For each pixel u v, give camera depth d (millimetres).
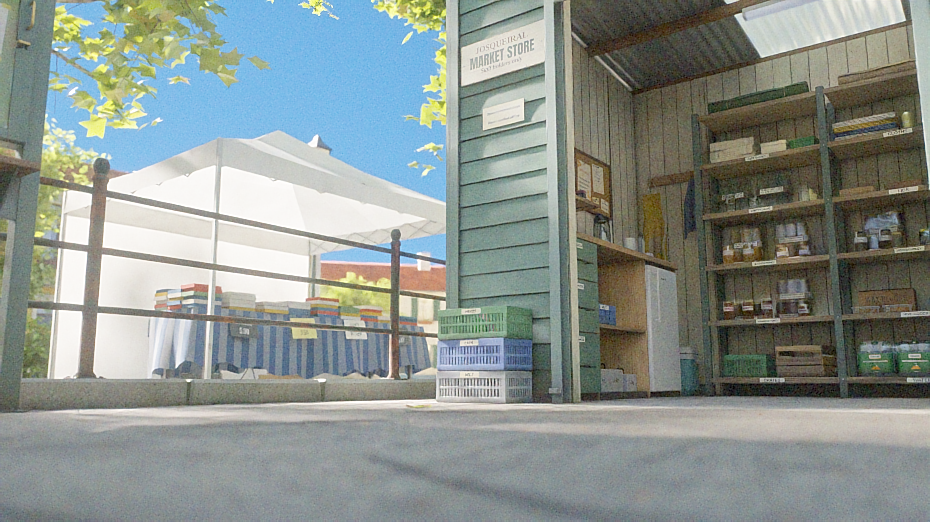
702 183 5150
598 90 5460
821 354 4540
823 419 2051
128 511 608
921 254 4454
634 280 4636
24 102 2727
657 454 1077
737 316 5054
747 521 562
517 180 3754
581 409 2795
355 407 3033
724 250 4998
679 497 679
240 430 1614
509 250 3731
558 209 3565
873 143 4608
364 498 675
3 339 2636
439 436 1433
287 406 3163
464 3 4127
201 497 681
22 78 2729
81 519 573
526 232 3677
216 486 753
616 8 4903
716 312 5330
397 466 919
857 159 4895
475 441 1313
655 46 5356
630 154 5821
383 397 4442
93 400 3058
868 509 614
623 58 5521
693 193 5489
